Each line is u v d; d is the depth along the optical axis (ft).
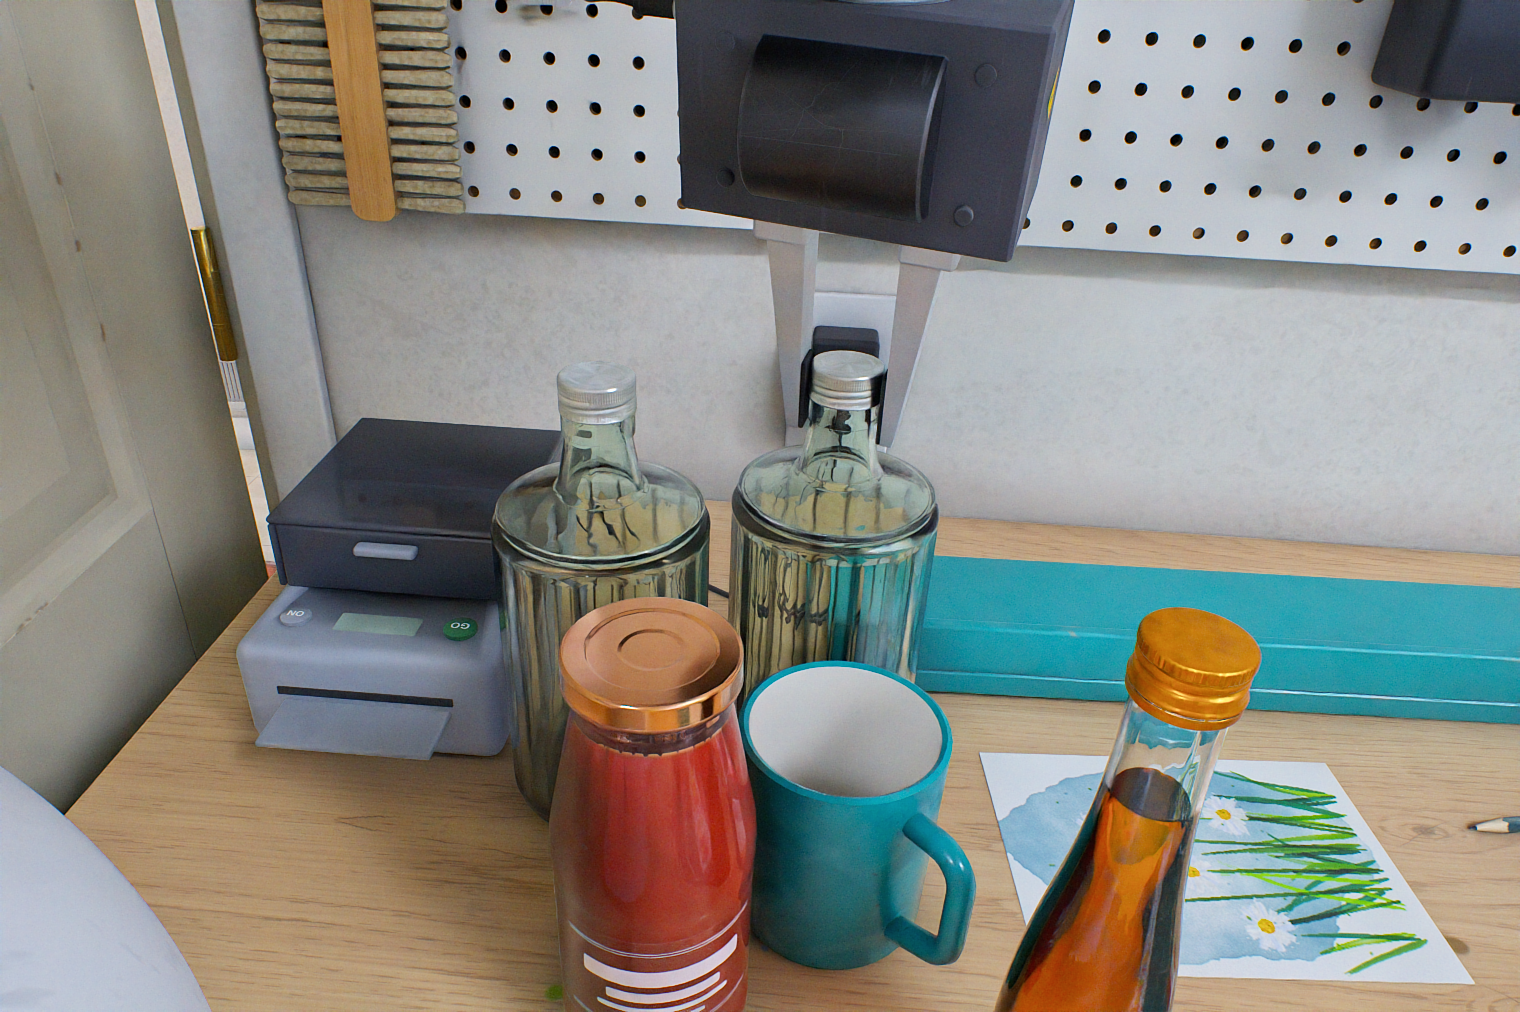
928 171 1.030
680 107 1.109
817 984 1.336
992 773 1.681
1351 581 2.144
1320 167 1.918
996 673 1.817
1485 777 1.723
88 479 1.938
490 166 2.023
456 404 2.373
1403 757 1.757
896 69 0.983
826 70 0.995
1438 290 2.091
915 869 1.302
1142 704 0.827
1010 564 2.138
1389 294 2.102
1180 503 2.370
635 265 2.181
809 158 1.020
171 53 2.034
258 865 1.464
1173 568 2.256
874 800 1.191
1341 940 1.426
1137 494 2.366
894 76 0.980
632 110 1.953
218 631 2.394
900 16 0.978
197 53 1.994
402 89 1.898
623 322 2.246
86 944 0.325
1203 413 2.257
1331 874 1.527
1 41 1.657
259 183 2.111
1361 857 1.558
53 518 1.854
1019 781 1.668
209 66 2.004
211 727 1.703
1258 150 1.911
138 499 2.081
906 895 1.318
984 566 2.127
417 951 1.354
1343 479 2.312
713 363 2.279
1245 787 1.677
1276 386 2.215
